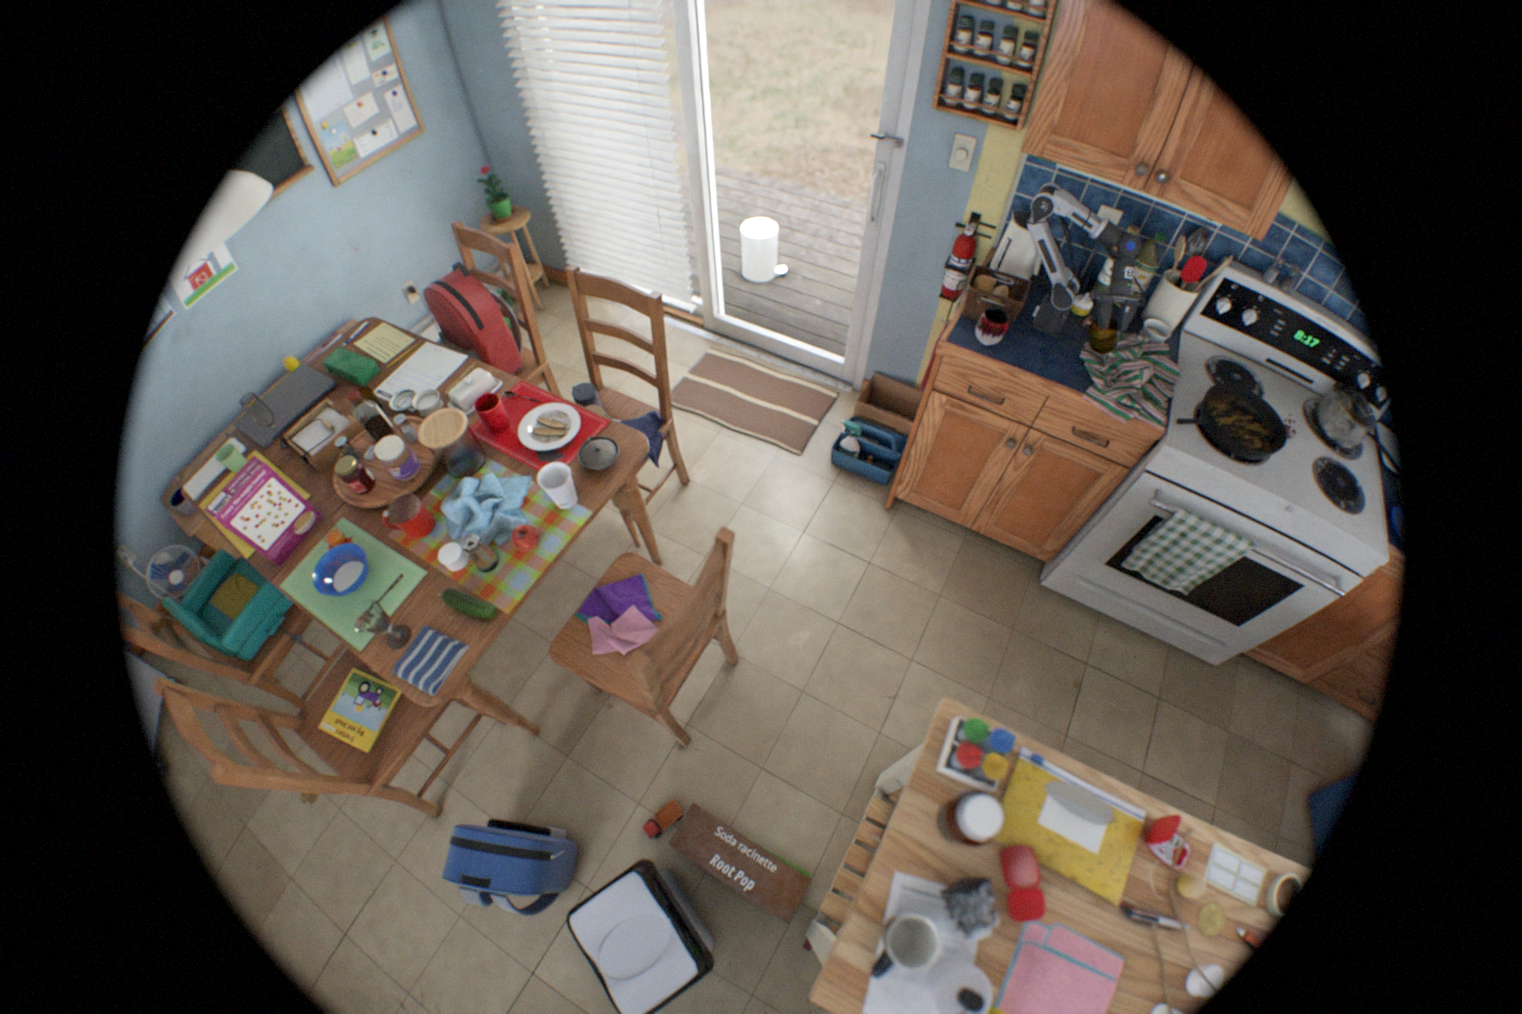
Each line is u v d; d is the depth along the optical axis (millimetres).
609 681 1593
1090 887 922
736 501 2454
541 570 1441
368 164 2202
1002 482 1958
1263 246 1414
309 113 1838
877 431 2388
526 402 1743
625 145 2253
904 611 2181
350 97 1959
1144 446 1547
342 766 1458
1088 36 1067
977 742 1038
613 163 2350
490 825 1633
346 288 2410
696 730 1957
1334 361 1448
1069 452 1710
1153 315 1656
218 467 1631
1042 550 2122
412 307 2776
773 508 2434
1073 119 1240
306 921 1593
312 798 1811
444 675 1290
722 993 1548
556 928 1635
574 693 2026
